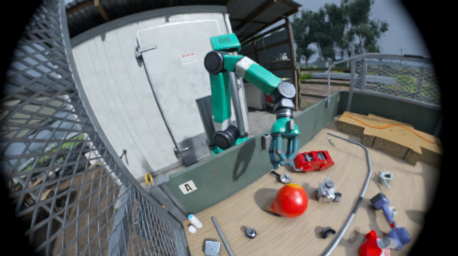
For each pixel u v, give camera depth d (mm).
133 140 1405
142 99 1309
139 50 1016
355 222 266
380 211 230
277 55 2582
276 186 595
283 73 2698
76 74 166
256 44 2980
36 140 63
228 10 1604
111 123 1204
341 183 450
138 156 1498
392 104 511
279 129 325
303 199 364
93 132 208
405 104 394
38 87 70
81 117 193
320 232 309
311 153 607
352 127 713
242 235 407
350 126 728
